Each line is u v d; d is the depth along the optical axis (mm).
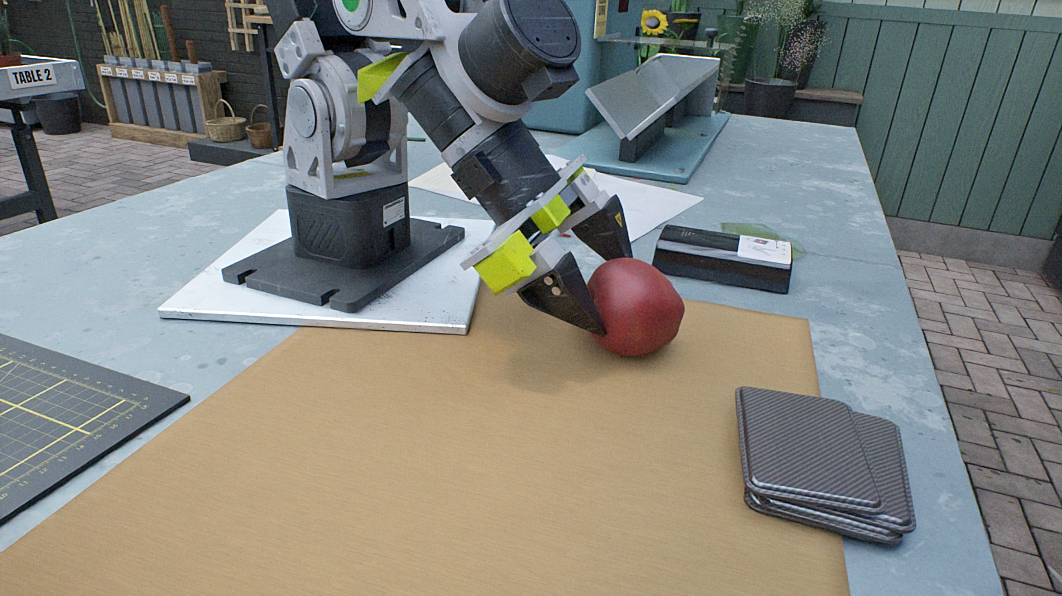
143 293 504
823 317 519
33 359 408
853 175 934
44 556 277
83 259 556
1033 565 1445
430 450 353
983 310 2645
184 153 4278
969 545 307
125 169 3896
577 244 639
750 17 2613
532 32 341
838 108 2831
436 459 346
